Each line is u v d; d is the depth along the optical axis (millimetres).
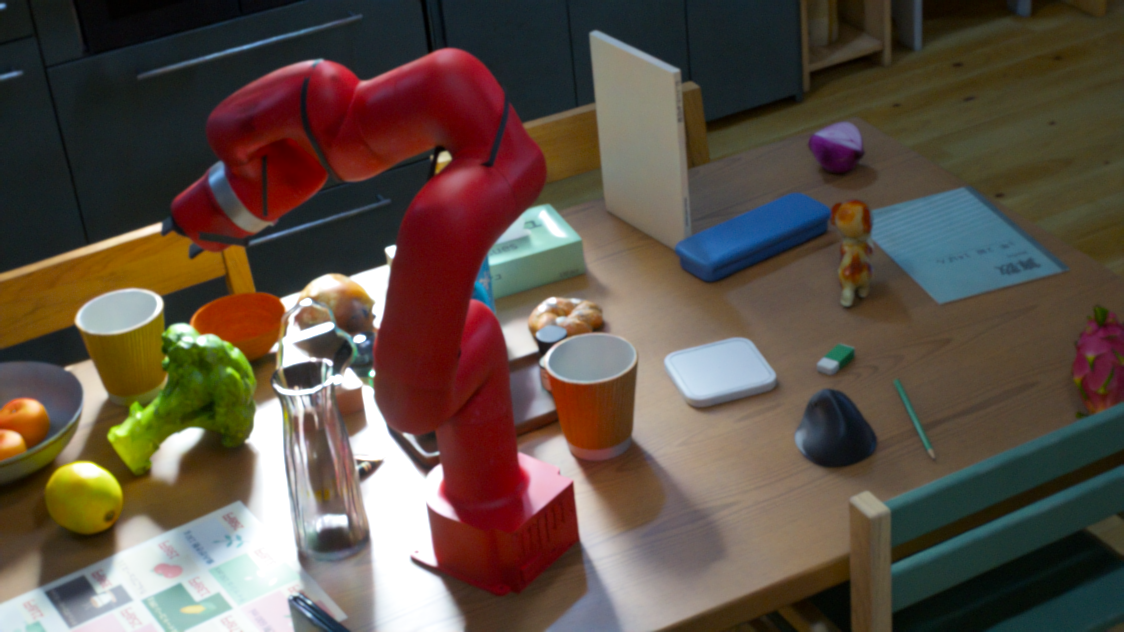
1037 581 2170
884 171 2657
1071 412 2123
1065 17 4803
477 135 1727
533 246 2463
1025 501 2036
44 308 2494
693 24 4287
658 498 2061
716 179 2685
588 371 2164
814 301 2378
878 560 1862
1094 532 3059
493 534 1920
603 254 2532
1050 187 4052
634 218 2579
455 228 1666
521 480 1972
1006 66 4589
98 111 3564
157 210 3700
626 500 2063
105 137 3591
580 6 4138
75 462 2229
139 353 2281
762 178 2674
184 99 3630
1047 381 2179
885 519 1842
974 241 2459
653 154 2480
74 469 2087
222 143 1829
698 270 2442
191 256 1937
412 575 1988
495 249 2466
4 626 1979
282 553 2040
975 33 4773
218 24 3597
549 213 2537
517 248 2463
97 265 2511
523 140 1751
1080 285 2350
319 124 1771
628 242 2553
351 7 3703
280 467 2180
